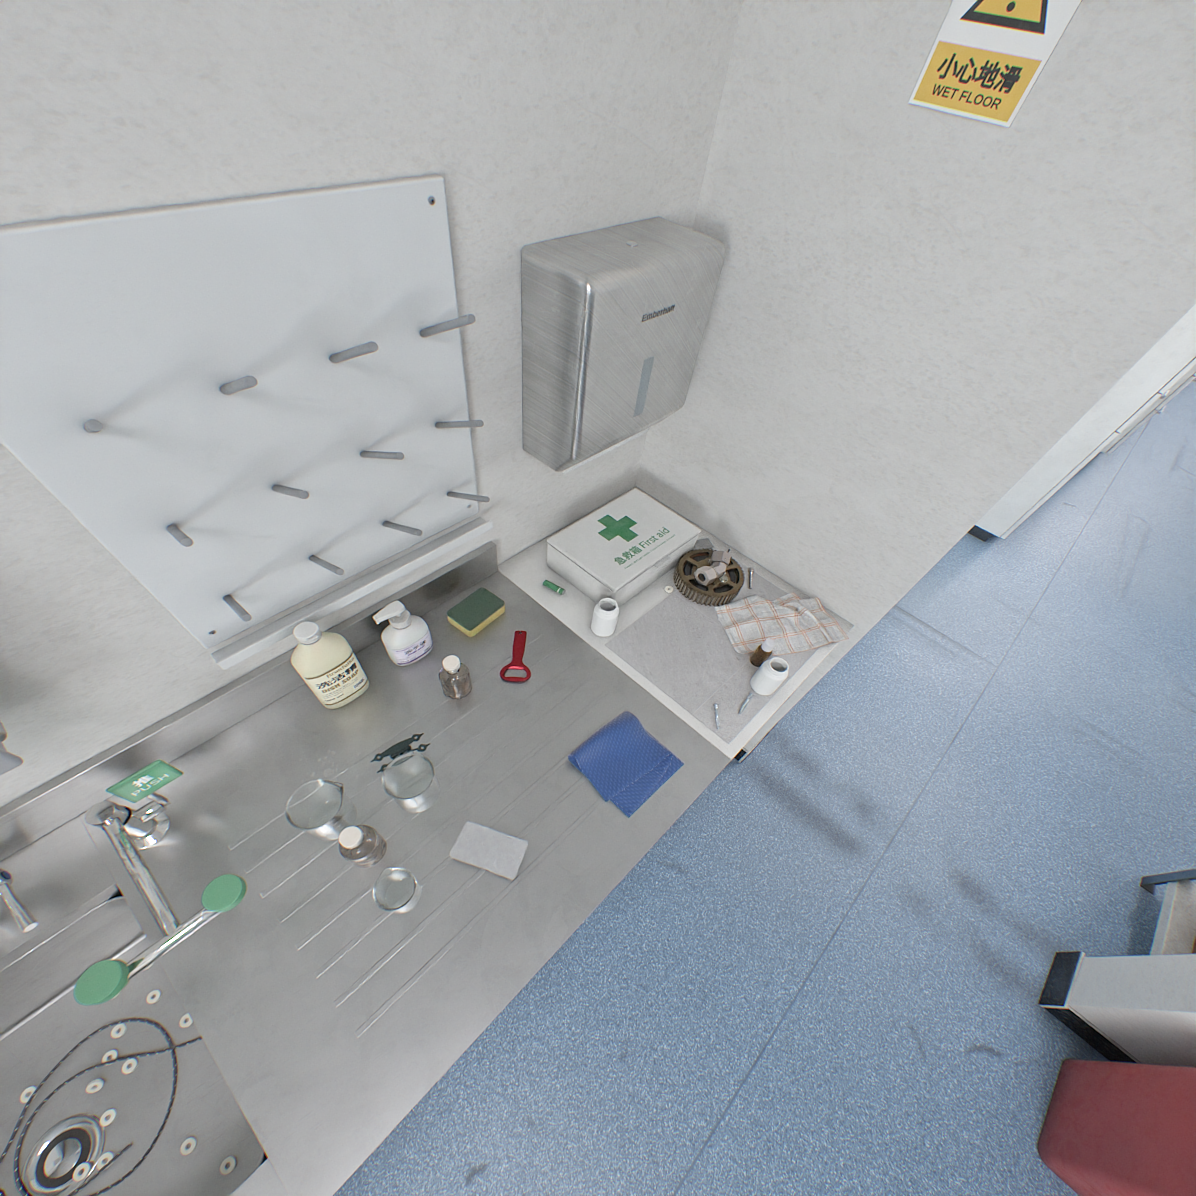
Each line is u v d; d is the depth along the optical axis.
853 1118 1.279
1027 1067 1.375
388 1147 1.171
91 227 0.408
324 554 0.779
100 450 0.505
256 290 0.509
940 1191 1.216
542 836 0.820
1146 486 3.173
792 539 1.134
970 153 0.631
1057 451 2.278
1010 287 0.674
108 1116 0.729
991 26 0.564
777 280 0.857
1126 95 0.534
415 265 0.600
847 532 1.035
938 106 0.624
